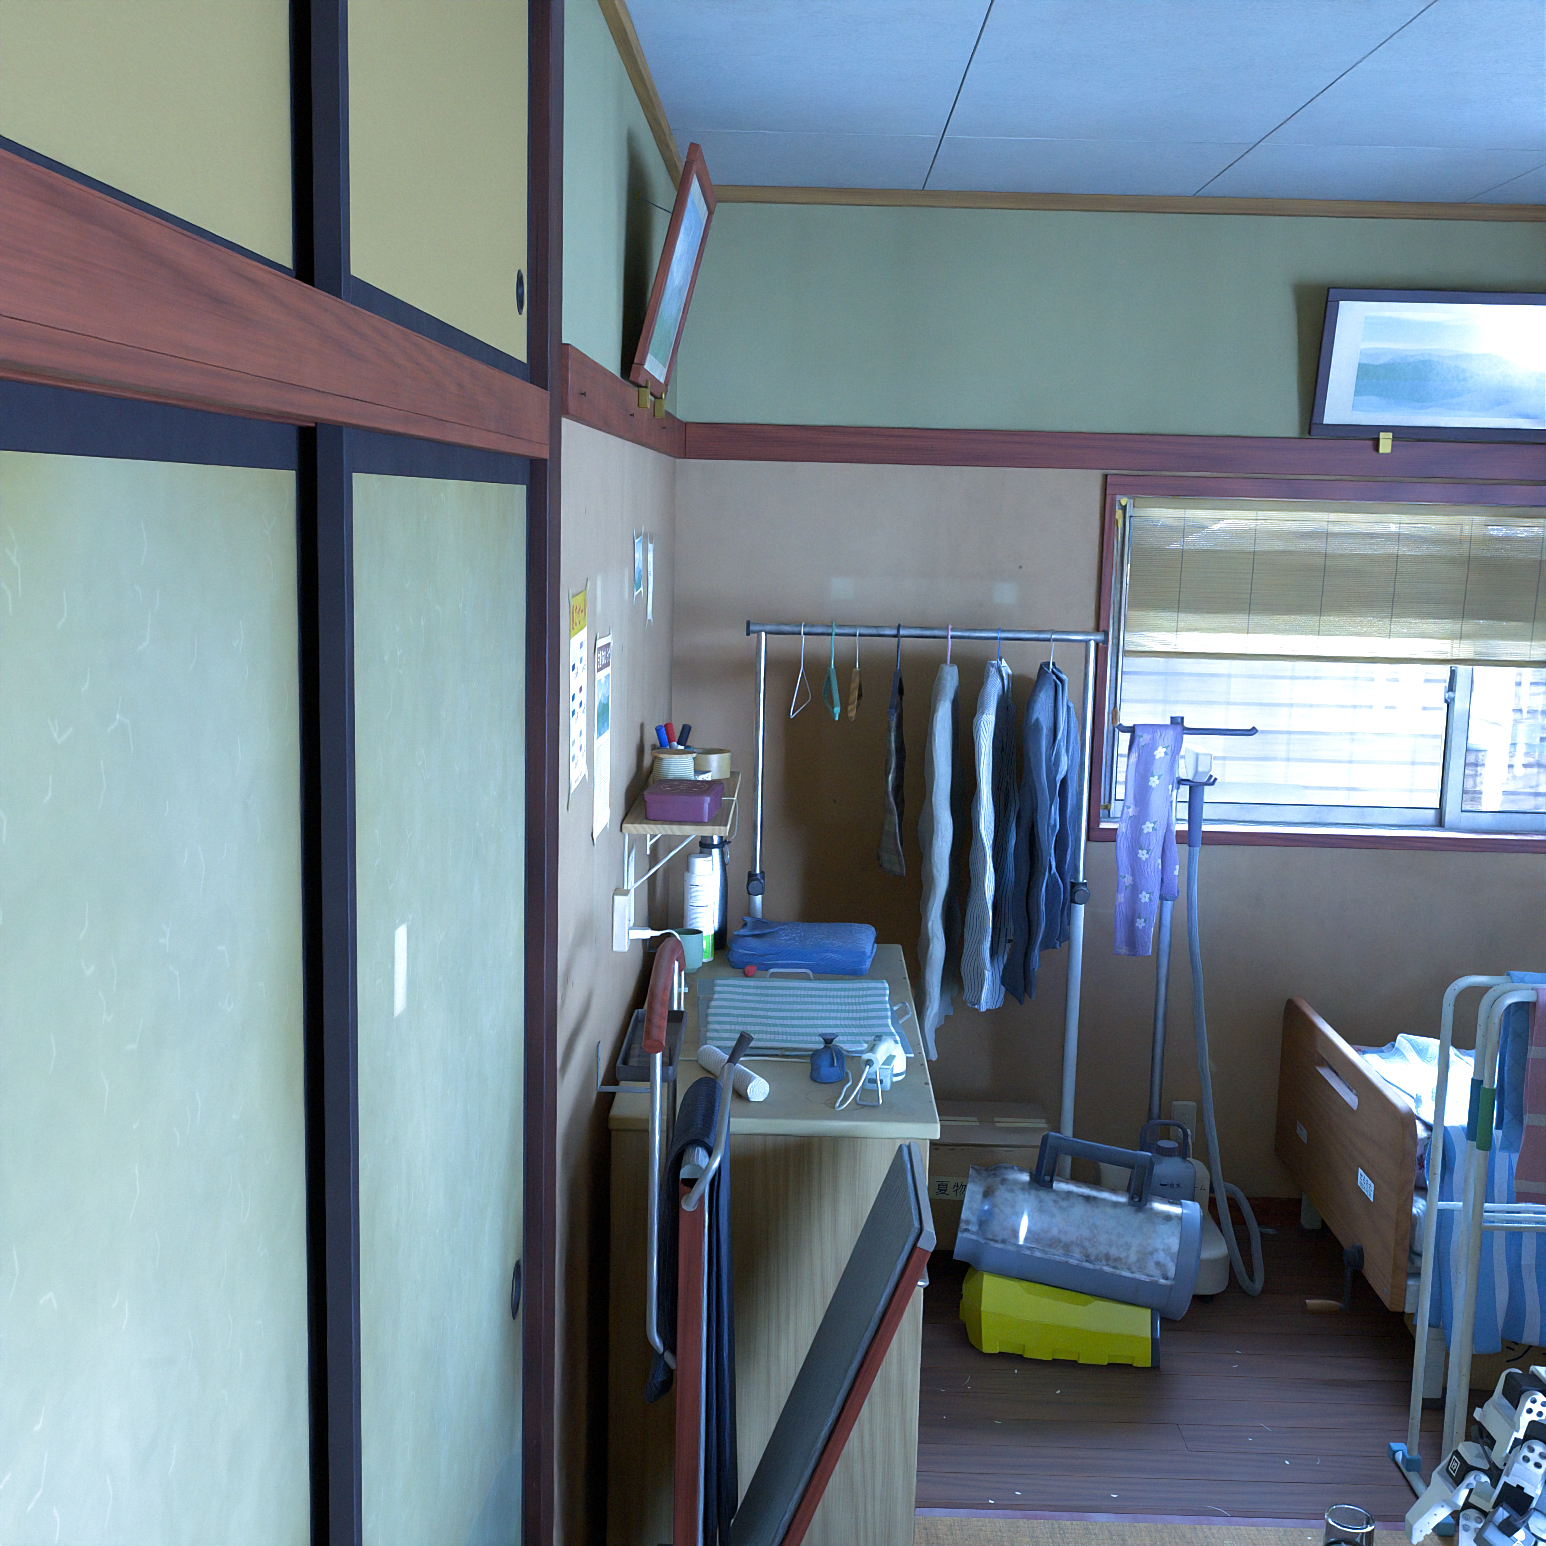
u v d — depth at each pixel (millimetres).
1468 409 4173
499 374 1729
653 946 3966
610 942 3036
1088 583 4280
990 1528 3130
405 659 1459
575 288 2361
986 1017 4437
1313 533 4270
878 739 4339
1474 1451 1616
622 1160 2783
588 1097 2767
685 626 4304
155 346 819
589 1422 2908
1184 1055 4446
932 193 4129
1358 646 4325
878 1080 2835
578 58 2331
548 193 2036
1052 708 3949
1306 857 4371
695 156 2876
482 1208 1898
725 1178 2472
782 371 4215
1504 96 3091
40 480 839
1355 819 4451
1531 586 4292
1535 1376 1626
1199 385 4211
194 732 1061
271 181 1183
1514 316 4093
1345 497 4227
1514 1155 3599
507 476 1926
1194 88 3088
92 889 914
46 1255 869
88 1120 917
